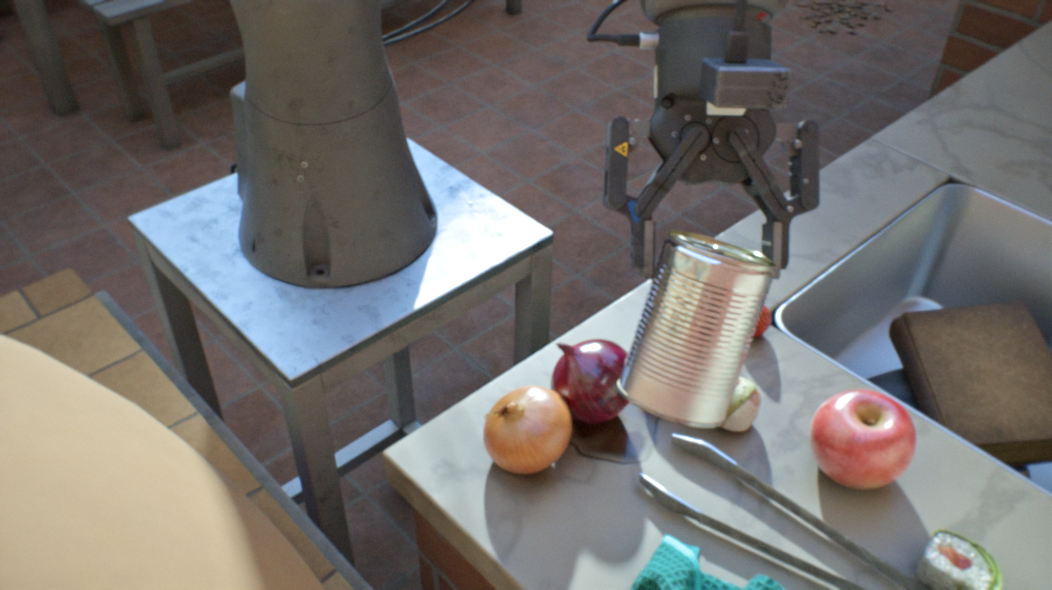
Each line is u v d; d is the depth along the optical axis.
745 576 0.737
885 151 1.219
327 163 1.001
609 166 0.607
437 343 2.200
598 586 0.728
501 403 0.806
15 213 2.562
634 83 3.183
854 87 3.186
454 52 3.336
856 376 0.910
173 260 1.101
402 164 1.070
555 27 3.505
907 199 1.137
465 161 2.797
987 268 1.195
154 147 2.828
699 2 0.582
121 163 2.759
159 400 0.895
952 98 1.330
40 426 0.451
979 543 0.764
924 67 3.307
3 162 2.753
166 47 3.329
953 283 1.241
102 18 2.509
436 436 0.841
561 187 2.701
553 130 2.940
